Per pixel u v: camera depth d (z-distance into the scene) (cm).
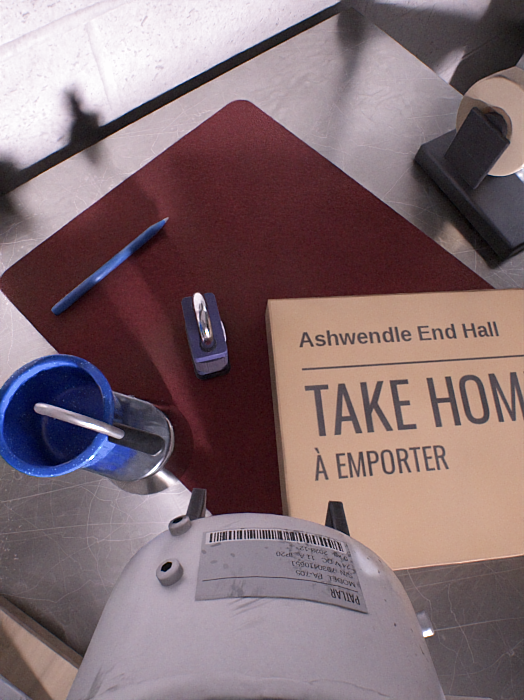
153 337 39.8
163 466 31.9
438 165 45.7
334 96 51.1
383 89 51.9
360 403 34.9
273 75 51.8
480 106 40.5
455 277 43.2
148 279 41.7
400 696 7.0
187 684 5.5
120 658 7.5
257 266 42.7
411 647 8.4
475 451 34.2
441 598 34.0
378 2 62.7
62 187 45.3
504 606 34.0
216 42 50.0
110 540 34.5
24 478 35.7
